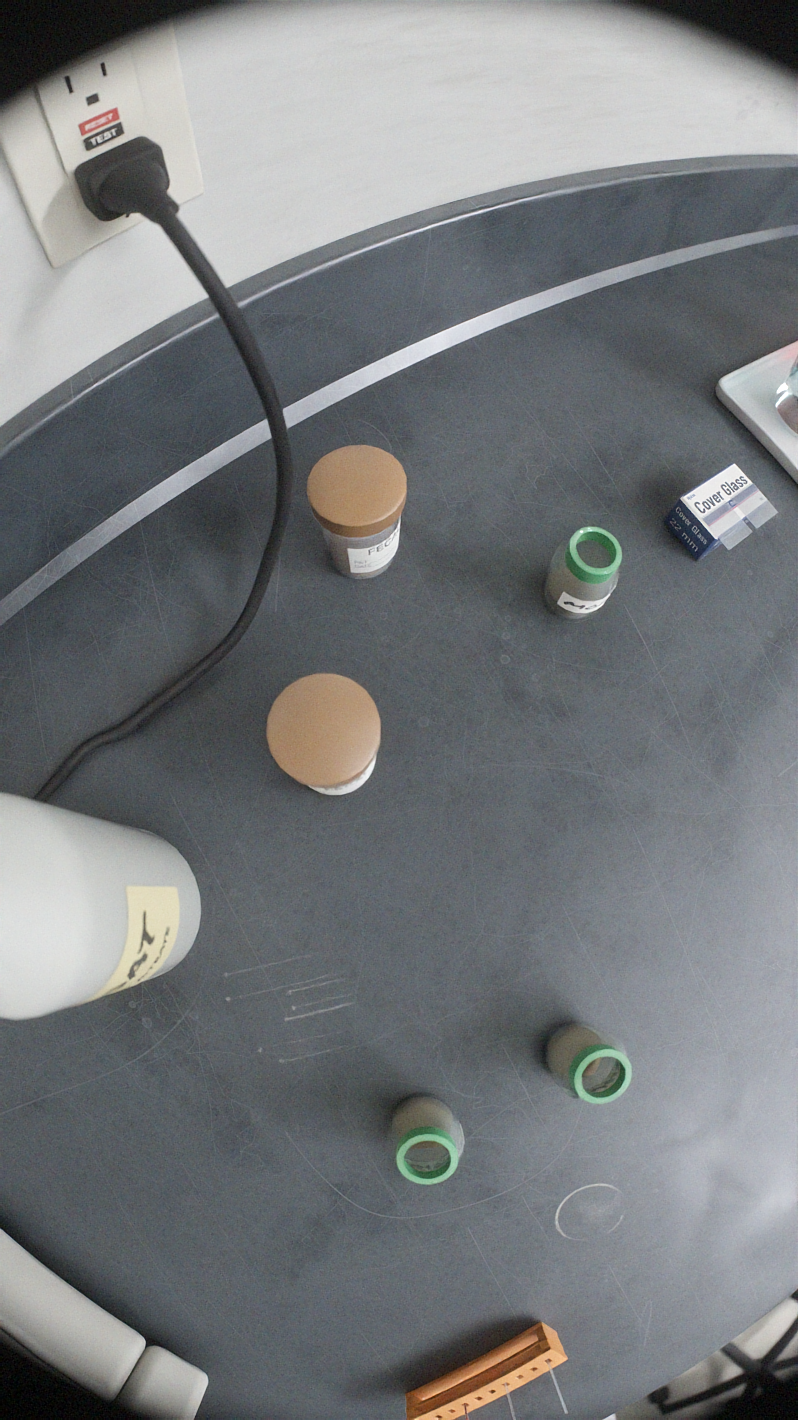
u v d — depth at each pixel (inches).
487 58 7.58
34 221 6.33
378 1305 9.65
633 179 11.97
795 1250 9.95
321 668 12.64
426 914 11.69
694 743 12.62
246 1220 10.05
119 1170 10.11
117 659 12.51
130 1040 10.83
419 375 14.39
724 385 14.66
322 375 13.42
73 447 10.47
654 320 15.37
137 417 10.99
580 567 11.21
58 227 6.72
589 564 13.40
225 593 12.91
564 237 13.17
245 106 6.70
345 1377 9.01
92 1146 10.19
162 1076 10.70
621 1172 10.58
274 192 8.83
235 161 7.72
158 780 12.01
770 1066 11.14
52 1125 10.22
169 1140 10.38
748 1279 9.79
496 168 10.82
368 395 14.19
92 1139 10.23
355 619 12.89
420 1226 10.21
